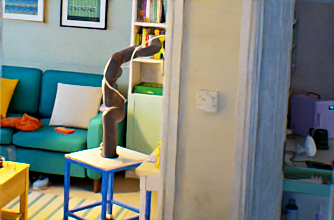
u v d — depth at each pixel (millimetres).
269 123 3761
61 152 6773
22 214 5896
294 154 4316
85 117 6960
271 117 3814
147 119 7050
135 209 5794
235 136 3393
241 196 3414
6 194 5560
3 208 5954
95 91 7105
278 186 4285
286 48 4223
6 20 7690
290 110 5974
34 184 6760
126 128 7239
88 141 6642
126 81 7410
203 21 3406
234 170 3407
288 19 4187
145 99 7032
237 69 3384
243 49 3353
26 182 5870
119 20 7378
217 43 3398
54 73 7327
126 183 7006
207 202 3469
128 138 7105
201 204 3477
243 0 3335
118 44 7401
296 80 5943
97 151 5767
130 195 6705
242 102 3373
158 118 7022
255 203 3587
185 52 3439
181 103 3463
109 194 5969
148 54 5441
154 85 7159
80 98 7038
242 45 3352
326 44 5861
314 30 5876
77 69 7533
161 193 3508
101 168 5414
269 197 3953
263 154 3632
